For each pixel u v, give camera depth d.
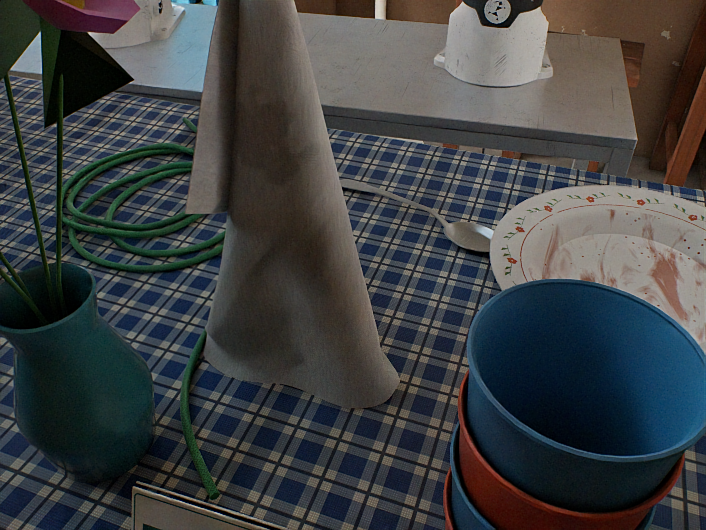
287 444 0.406
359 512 0.370
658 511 0.369
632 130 0.841
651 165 2.086
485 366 0.246
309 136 0.338
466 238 0.572
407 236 0.575
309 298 0.386
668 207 0.571
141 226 0.580
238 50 0.326
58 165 0.280
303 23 1.172
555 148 0.861
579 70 0.995
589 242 0.560
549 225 0.557
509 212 0.562
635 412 0.246
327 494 0.379
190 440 0.402
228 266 0.401
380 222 0.592
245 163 0.356
